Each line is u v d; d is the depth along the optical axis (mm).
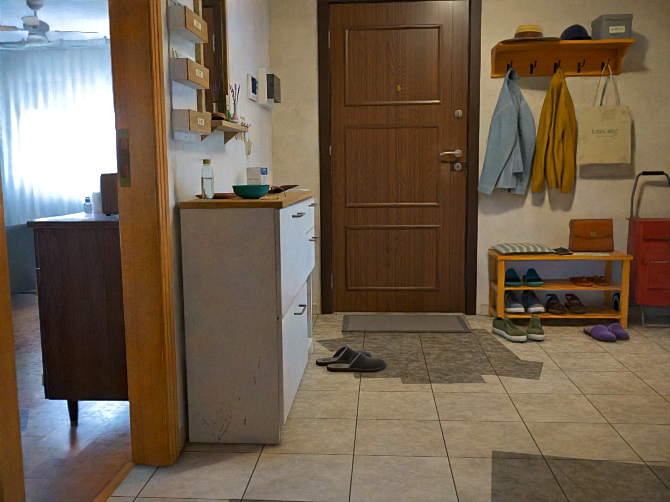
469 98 4278
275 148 4428
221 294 2350
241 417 2404
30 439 2472
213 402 2405
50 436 2498
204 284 2350
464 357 3469
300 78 4356
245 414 2402
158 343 2181
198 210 2317
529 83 4252
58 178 7767
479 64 4243
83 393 2508
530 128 4147
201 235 2328
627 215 4313
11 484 1260
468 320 4300
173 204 2311
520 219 4367
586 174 4299
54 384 2512
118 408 2784
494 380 3092
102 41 7644
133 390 2223
